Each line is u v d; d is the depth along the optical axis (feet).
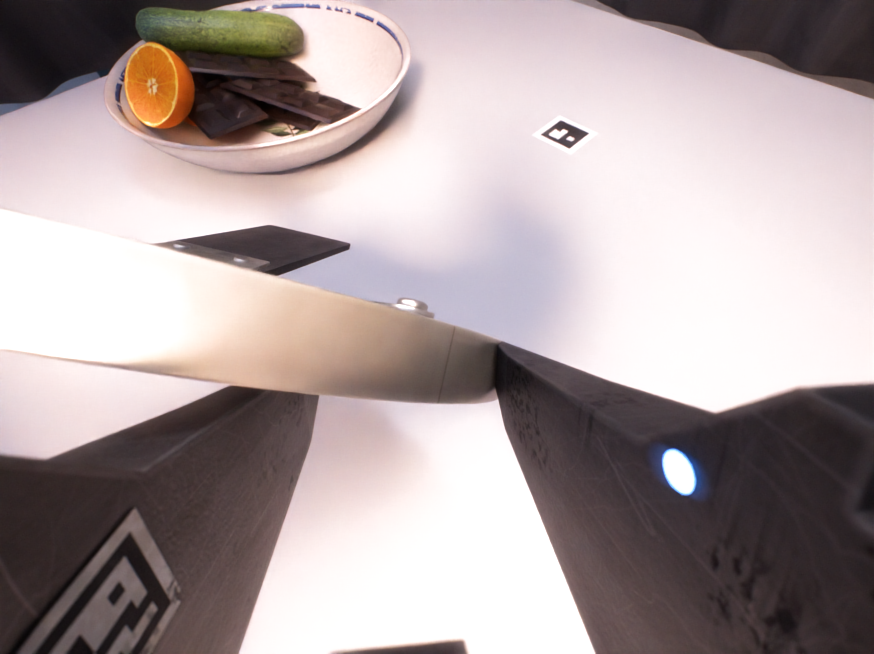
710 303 1.109
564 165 1.434
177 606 0.168
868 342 1.035
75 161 1.504
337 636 0.738
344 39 1.689
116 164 1.489
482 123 1.580
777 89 1.665
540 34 1.963
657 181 1.379
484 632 0.736
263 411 0.237
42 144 1.565
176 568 0.169
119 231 1.304
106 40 1.803
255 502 0.229
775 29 1.753
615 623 0.193
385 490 0.869
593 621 0.213
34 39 1.681
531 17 2.063
